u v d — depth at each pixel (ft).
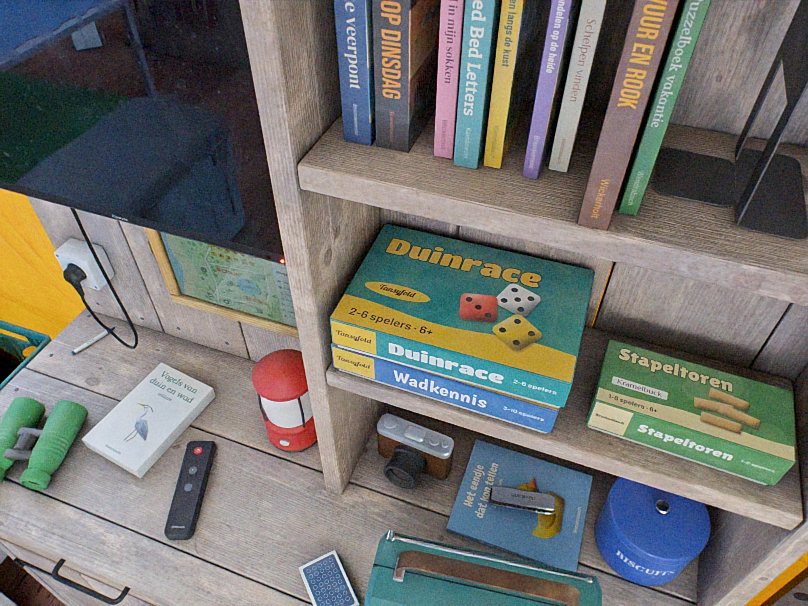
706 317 2.448
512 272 2.433
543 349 2.162
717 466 2.182
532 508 3.167
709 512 3.092
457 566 2.365
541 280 2.402
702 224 1.613
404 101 1.722
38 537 3.144
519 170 1.780
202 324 3.839
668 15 1.202
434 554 2.545
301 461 3.447
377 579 2.475
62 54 2.173
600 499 3.297
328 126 1.958
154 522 3.198
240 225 2.464
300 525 3.189
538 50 1.967
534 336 2.203
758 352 2.498
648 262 1.601
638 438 2.245
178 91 2.101
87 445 3.469
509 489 3.214
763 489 2.163
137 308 3.984
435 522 3.203
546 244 1.679
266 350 3.784
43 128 2.485
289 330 3.448
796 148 1.865
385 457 3.454
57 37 2.127
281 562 3.059
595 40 1.497
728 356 2.542
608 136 1.413
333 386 2.679
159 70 2.068
